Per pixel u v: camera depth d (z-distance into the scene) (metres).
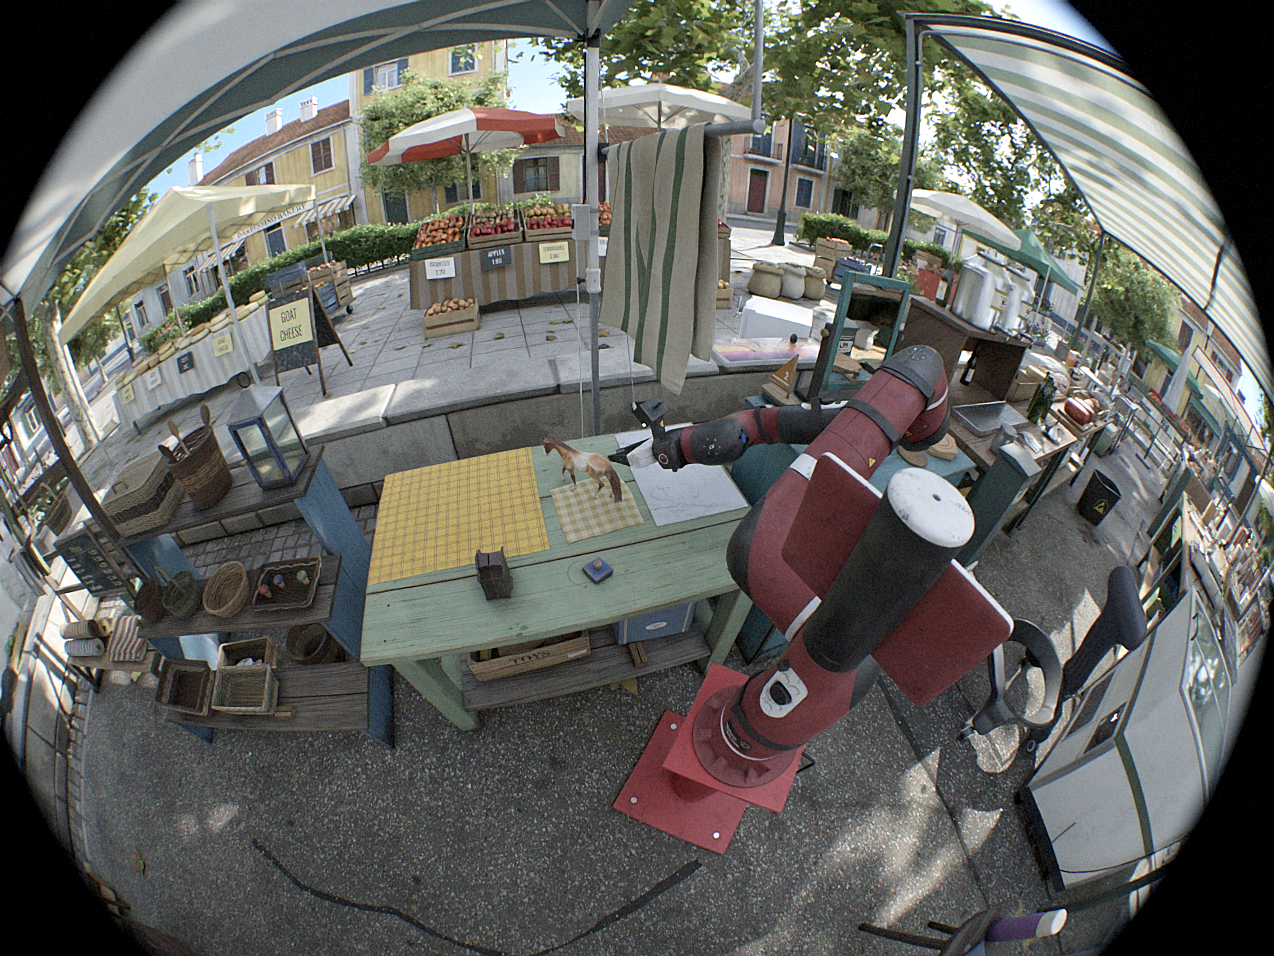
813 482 0.397
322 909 0.585
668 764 0.635
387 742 1.068
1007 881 0.513
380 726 1.064
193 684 0.855
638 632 1.224
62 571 0.748
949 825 0.807
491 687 1.132
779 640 1.258
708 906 0.775
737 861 0.881
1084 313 1.709
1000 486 0.853
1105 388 1.741
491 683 1.142
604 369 1.981
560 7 0.604
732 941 0.673
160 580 0.892
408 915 0.672
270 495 0.893
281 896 0.554
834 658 0.362
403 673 0.839
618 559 0.932
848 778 1.039
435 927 0.661
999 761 0.923
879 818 0.907
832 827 0.920
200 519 0.813
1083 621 1.279
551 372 1.970
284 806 0.833
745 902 0.772
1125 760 0.312
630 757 1.157
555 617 0.818
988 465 1.045
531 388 1.856
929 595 0.292
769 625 1.198
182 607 0.776
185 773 0.734
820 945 0.604
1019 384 1.381
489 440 1.973
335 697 0.982
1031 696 1.082
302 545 1.752
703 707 0.707
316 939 0.476
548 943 0.678
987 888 0.537
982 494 0.924
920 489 0.261
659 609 0.858
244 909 0.422
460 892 0.774
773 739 0.499
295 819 0.811
